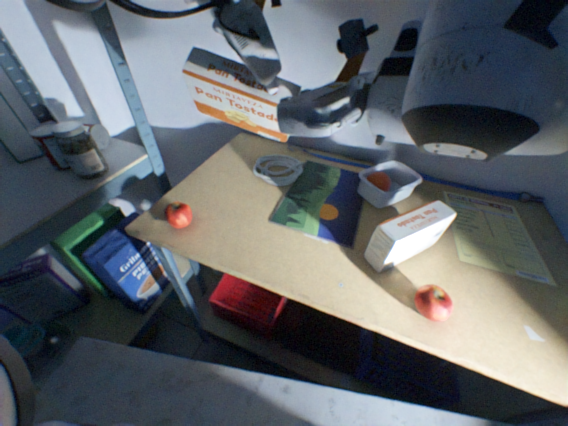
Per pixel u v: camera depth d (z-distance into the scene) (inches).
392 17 25.62
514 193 31.57
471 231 26.91
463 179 33.38
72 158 24.14
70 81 37.97
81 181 25.97
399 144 33.54
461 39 5.99
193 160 50.77
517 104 5.71
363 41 11.50
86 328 38.15
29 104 33.33
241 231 25.32
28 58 32.87
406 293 21.10
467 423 19.48
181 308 52.91
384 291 21.14
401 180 32.10
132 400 19.50
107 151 30.46
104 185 26.35
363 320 19.24
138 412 18.99
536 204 31.04
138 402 19.43
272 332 41.00
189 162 51.61
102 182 26.11
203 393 20.05
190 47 35.66
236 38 11.30
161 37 36.32
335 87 13.26
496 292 21.60
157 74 40.67
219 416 19.05
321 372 40.11
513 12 5.41
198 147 47.87
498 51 5.59
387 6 25.23
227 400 19.79
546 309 20.66
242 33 10.28
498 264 23.80
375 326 19.09
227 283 46.71
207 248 23.54
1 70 30.89
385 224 20.60
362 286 21.39
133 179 29.56
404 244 20.52
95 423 18.41
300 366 40.59
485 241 25.93
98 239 33.05
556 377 16.99
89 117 41.93
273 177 31.20
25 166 27.40
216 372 21.15
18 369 9.99
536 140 7.84
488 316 19.96
